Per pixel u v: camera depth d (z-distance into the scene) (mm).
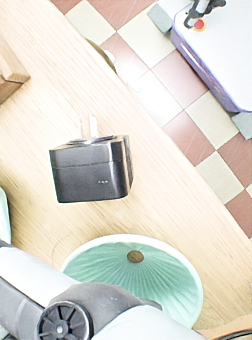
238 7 771
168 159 277
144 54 1095
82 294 80
